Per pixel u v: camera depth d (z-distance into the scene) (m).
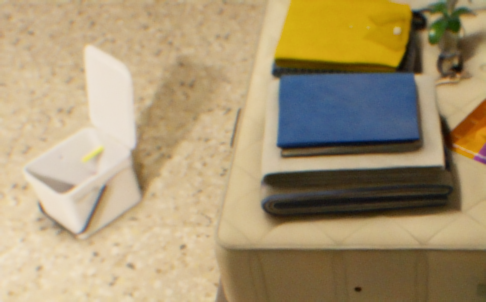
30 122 2.783
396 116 1.652
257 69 2.008
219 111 2.818
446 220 1.672
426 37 2.084
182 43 3.074
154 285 2.324
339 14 1.958
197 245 2.421
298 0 1.999
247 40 3.086
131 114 2.332
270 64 2.012
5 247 2.418
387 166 1.613
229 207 1.704
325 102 1.681
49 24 3.157
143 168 2.635
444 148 1.719
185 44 3.070
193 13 3.202
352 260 1.657
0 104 2.846
